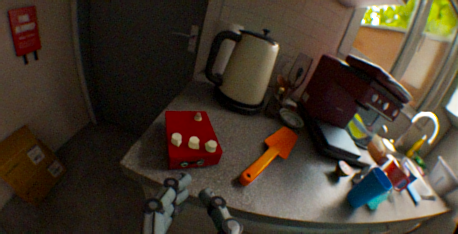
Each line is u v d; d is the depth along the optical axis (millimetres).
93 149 1074
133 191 922
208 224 282
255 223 237
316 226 202
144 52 863
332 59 375
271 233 252
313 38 517
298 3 459
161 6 684
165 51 831
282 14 505
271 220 206
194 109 387
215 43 353
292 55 586
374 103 229
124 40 842
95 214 690
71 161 903
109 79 1058
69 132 1035
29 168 495
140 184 984
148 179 212
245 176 232
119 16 753
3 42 306
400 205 204
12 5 270
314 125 416
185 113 304
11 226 296
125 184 943
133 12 726
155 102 1065
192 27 717
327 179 278
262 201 216
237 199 213
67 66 852
